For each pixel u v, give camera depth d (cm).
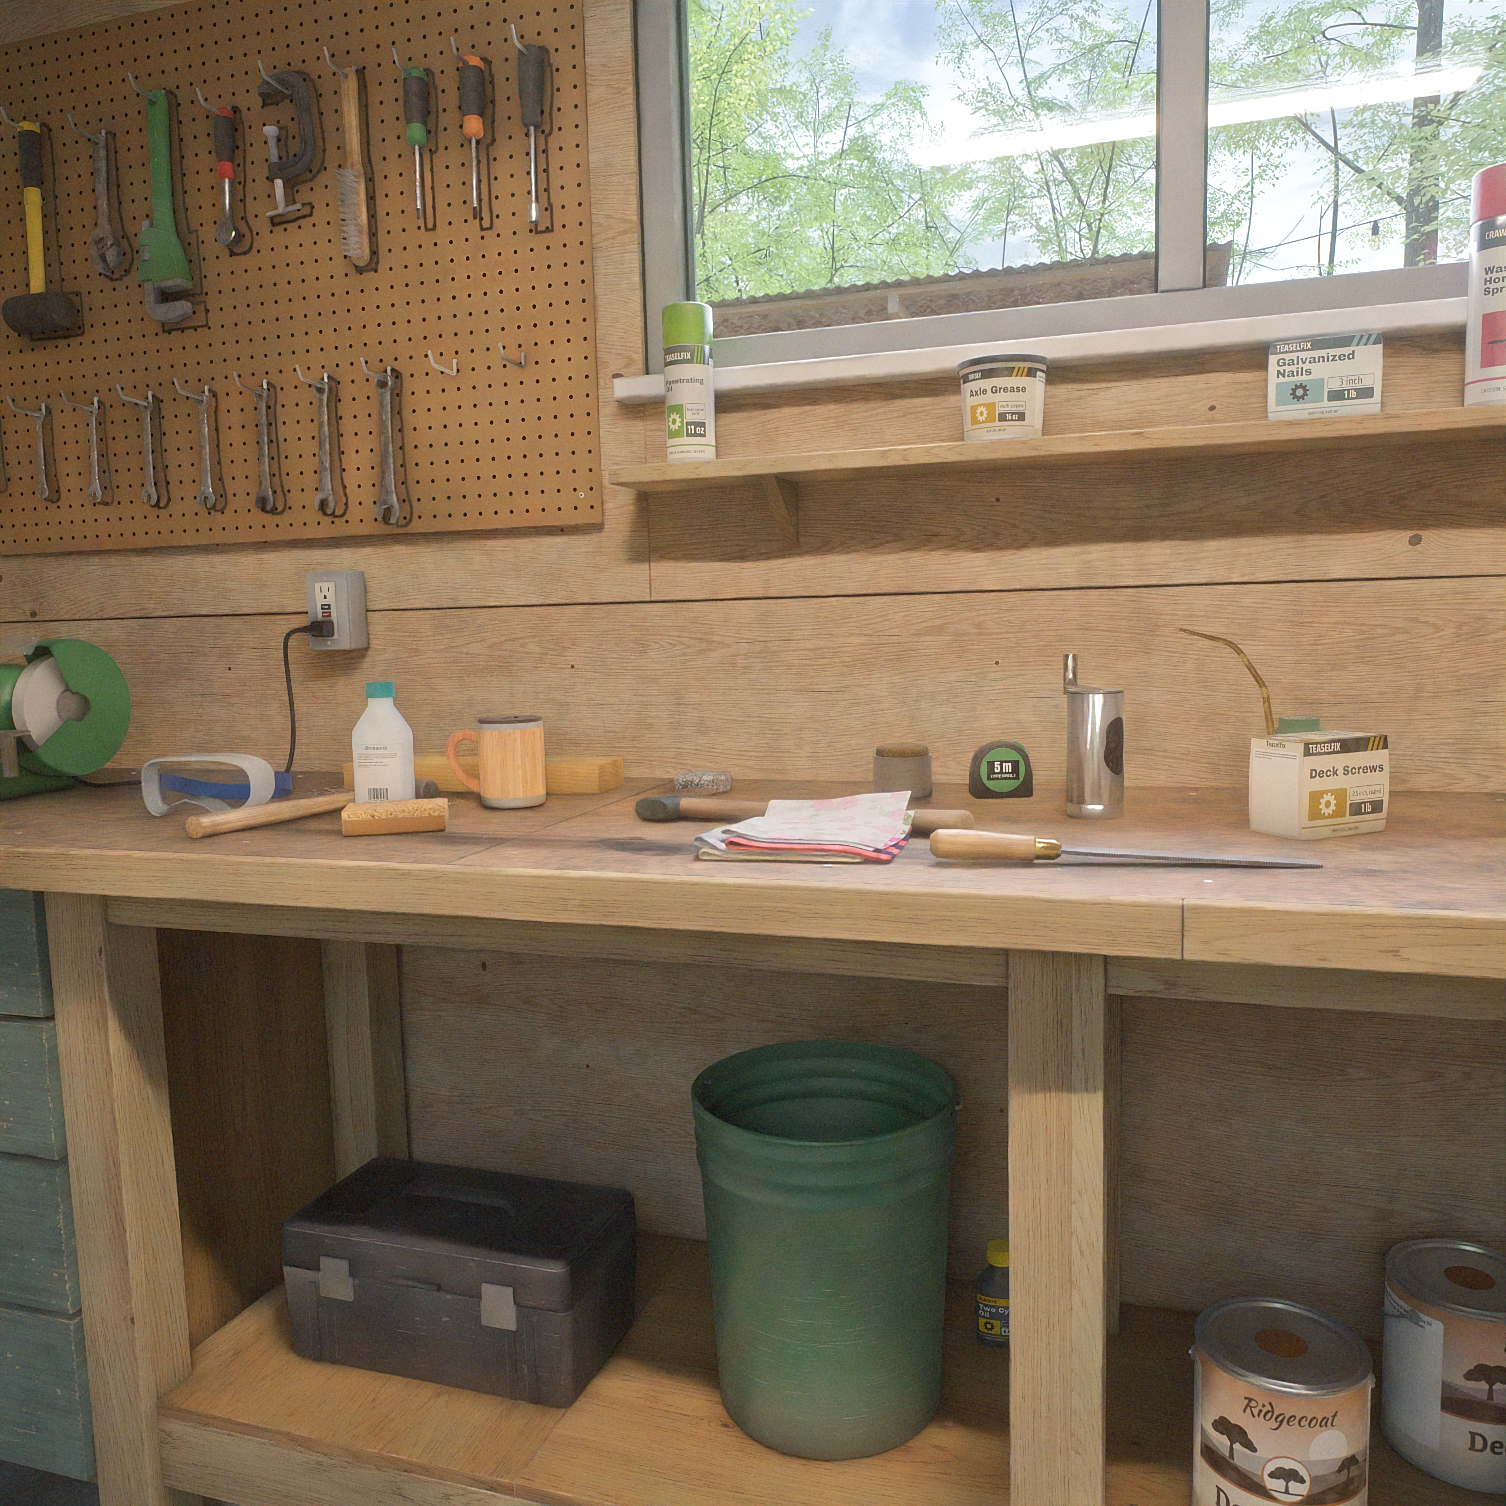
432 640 185.3
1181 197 147.0
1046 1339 108.0
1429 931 88.3
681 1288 167.3
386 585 186.7
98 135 189.3
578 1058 185.5
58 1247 143.8
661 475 156.8
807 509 164.6
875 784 151.5
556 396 171.8
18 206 197.8
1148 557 151.6
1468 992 95.1
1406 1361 129.5
